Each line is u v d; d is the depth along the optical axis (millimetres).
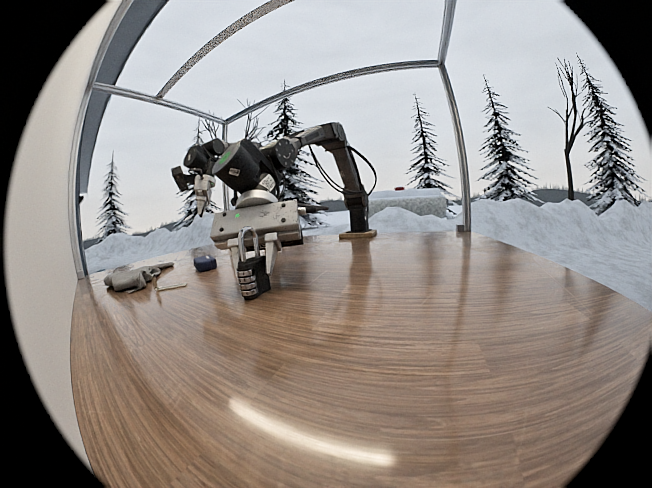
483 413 52
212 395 76
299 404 77
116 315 141
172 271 372
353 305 188
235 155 224
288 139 336
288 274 311
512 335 95
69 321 83
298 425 64
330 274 296
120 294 209
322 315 172
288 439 57
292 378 96
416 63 576
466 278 216
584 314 73
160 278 313
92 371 52
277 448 51
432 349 108
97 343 82
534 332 88
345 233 728
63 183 151
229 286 263
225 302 206
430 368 92
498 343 93
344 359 112
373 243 550
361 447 52
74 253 278
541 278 162
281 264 384
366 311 173
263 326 156
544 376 52
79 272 285
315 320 164
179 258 559
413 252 393
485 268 238
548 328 84
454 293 182
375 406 73
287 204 263
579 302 89
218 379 89
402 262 326
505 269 219
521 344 83
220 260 472
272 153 297
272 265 237
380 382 89
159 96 516
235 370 99
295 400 80
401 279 245
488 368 77
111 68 868
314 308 187
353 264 343
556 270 169
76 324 92
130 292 219
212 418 61
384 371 97
